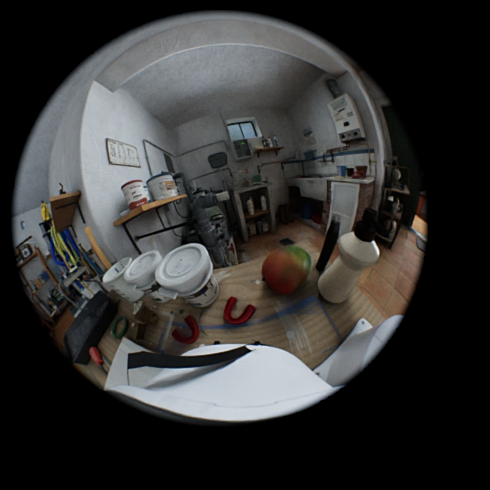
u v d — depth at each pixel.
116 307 0.121
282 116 1.038
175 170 1.349
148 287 0.145
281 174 1.497
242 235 1.620
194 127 1.210
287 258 0.131
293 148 1.288
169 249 0.799
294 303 0.104
